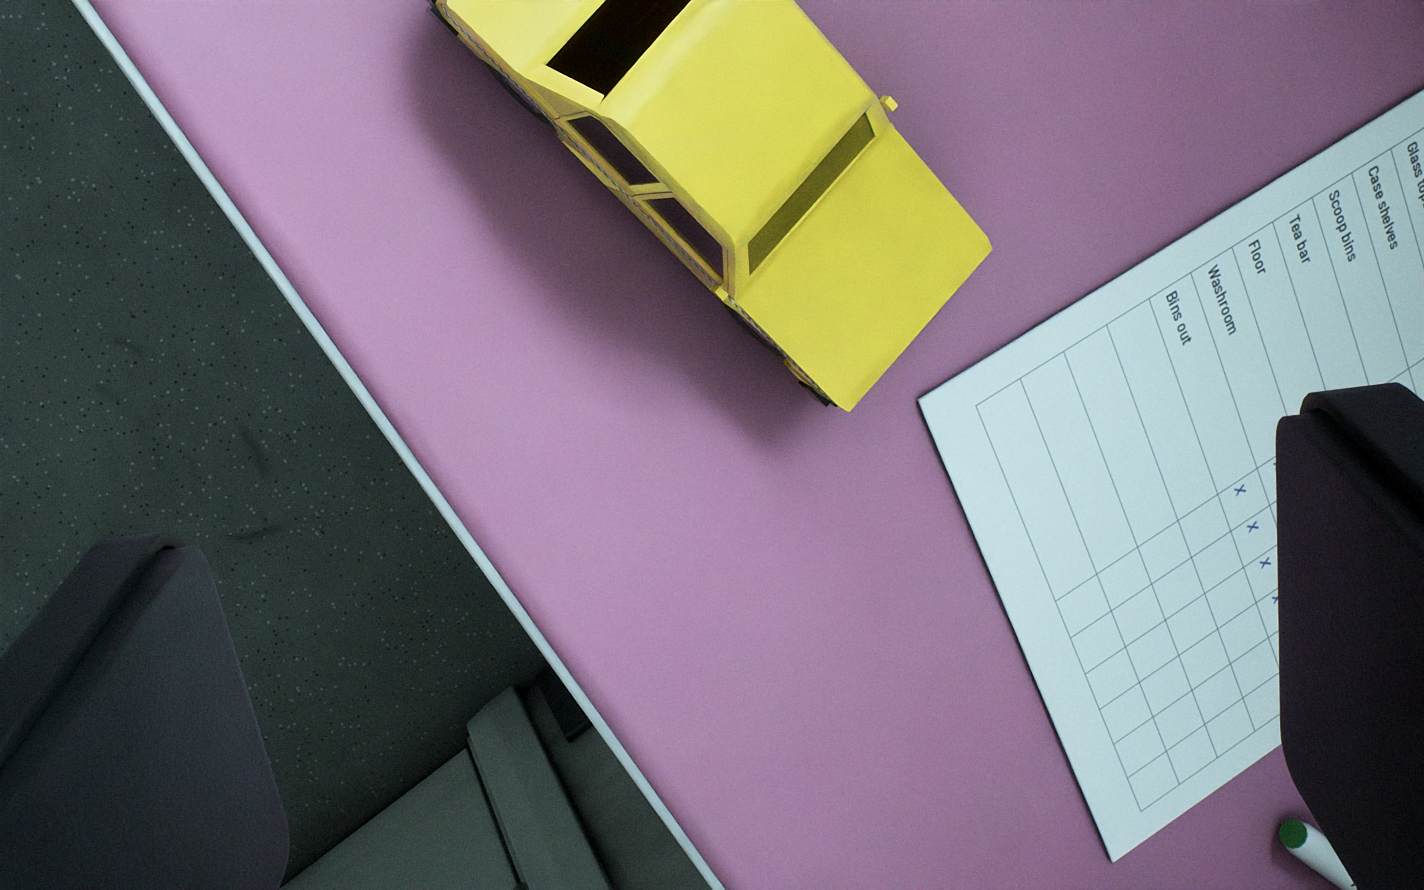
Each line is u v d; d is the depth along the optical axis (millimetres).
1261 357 337
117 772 83
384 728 1087
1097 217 318
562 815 938
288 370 1014
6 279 945
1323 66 329
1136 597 339
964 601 326
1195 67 318
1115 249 321
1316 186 332
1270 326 336
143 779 86
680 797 313
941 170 303
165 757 89
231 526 1022
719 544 304
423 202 270
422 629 1082
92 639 86
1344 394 85
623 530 296
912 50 296
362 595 1062
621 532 296
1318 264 337
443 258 274
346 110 263
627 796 940
